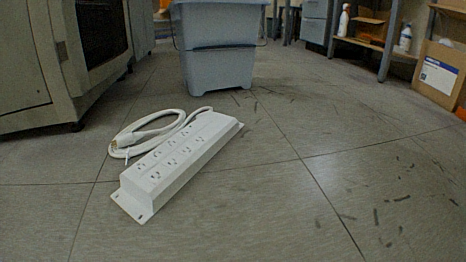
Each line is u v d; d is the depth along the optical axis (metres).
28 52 0.324
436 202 0.267
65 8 0.313
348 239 0.246
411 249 0.205
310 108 0.624
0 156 0.376
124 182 0.318
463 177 0.306
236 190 0.341
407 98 0.793
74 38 0.375
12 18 0.257
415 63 0.936
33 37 0.312
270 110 0.604
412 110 0.663
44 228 0.233
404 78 1.170
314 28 1.505
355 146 0.445
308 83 0.849
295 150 0.436
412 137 0.479
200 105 0.633
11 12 0.248
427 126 0.544
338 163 0.394
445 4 0.543
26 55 0.325
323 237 0.255
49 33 0.323
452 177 0.315
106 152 0.423
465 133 0.504
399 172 0.356
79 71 0.414
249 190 0.340
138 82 0.869
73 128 0.492
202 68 0.638
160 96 0.706
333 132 0.500
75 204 0.289
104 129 0.512
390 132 0.503
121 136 0.407
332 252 0.232
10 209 0.241
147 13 1.196
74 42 0.377
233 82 0.719
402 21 1.048
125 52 0.718
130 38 0.841
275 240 0.258
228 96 0.696
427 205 0.267
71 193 0.309
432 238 0.207
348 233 0.254
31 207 0.261
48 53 0.348
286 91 0.749
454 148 0.419
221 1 0.506
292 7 1.816
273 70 1.015
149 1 1.236
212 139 0.411
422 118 0.601
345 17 1.162
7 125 0.402
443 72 0.698
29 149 0.417
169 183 0.313
